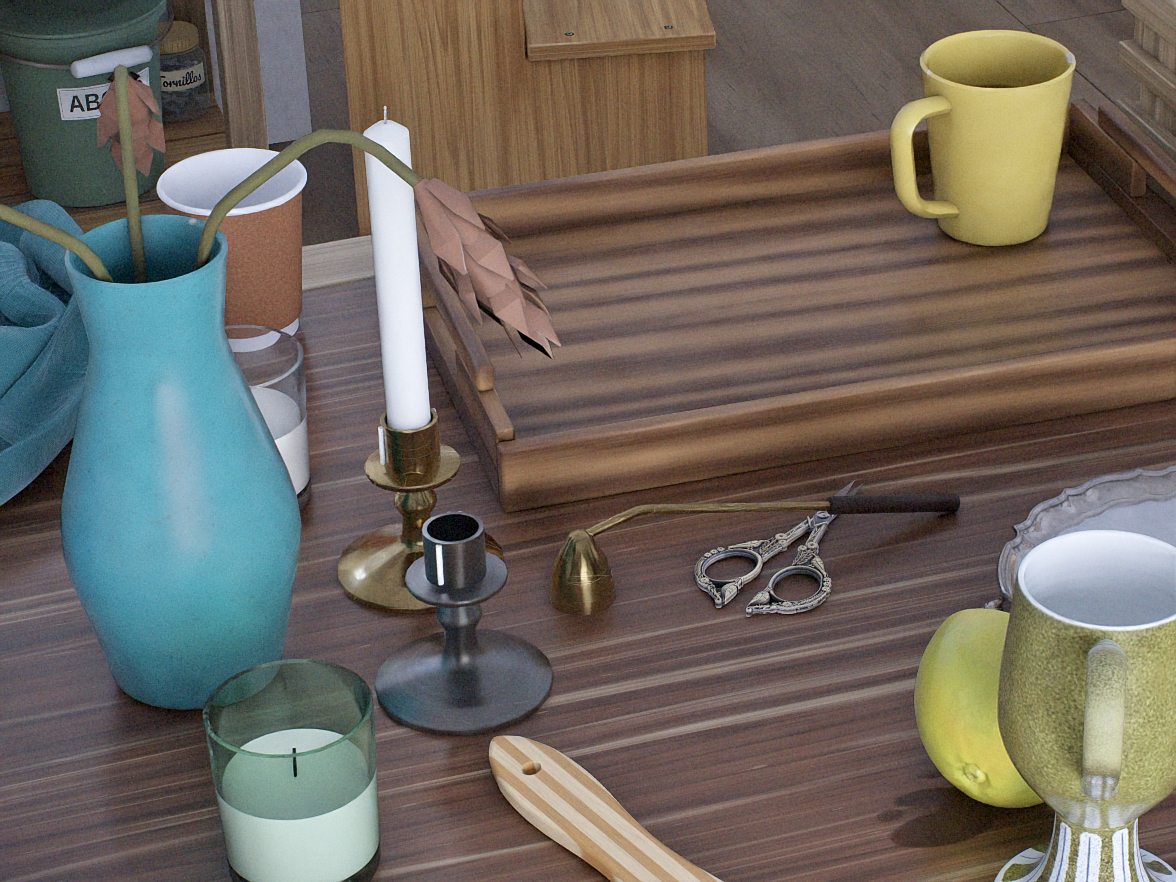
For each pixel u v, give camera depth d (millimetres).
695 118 3391
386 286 1345
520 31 3321
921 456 1501
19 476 1480
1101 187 1741
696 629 1376
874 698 1324
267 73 3626
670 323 1616
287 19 3601
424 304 1618
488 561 1323
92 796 1284
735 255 1683
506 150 3391
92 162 3271
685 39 3326
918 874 1217
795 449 1494
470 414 1521
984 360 1567
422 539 1414
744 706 1322
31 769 1302
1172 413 1528
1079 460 1492
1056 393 1519
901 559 1420
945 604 1386
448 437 1536
